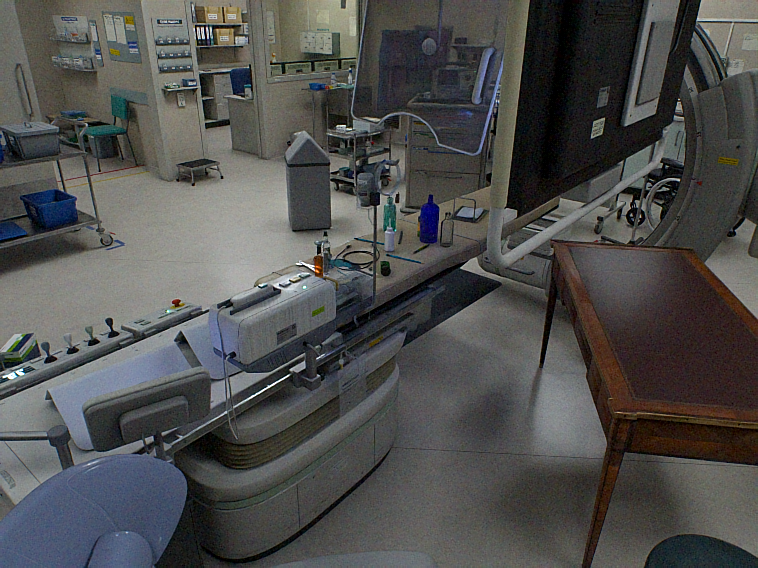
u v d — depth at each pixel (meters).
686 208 3.013
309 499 2.097
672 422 1.673
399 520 2.227
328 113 8.277
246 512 1.913
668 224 3.098
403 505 2.295
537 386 3.046
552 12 1.216
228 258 4.566
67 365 1.807
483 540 2.147
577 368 3.207
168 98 6.306
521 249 1.473
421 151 4.919
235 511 1.898
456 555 2.086
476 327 3.613
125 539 0.833
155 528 0.983
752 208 2.826
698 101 2.756
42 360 1.827
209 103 9.651
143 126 7.049
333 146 8.462
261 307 1.477
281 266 4.437
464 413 2.831
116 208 5.676
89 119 7.711
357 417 2.189
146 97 6.749
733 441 1.672
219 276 4.253
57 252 4.629
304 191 5.005
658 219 5.603
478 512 2.268
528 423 2.768
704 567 1.394
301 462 1.993
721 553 1.432
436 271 2.437
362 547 2.112
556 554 2.096
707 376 1.835
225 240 4.924
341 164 7.461
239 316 1.432
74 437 1.453
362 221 5.425
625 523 2.229
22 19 7.536
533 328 3.611
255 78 7.221
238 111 7.815
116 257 4.552
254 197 6.078
